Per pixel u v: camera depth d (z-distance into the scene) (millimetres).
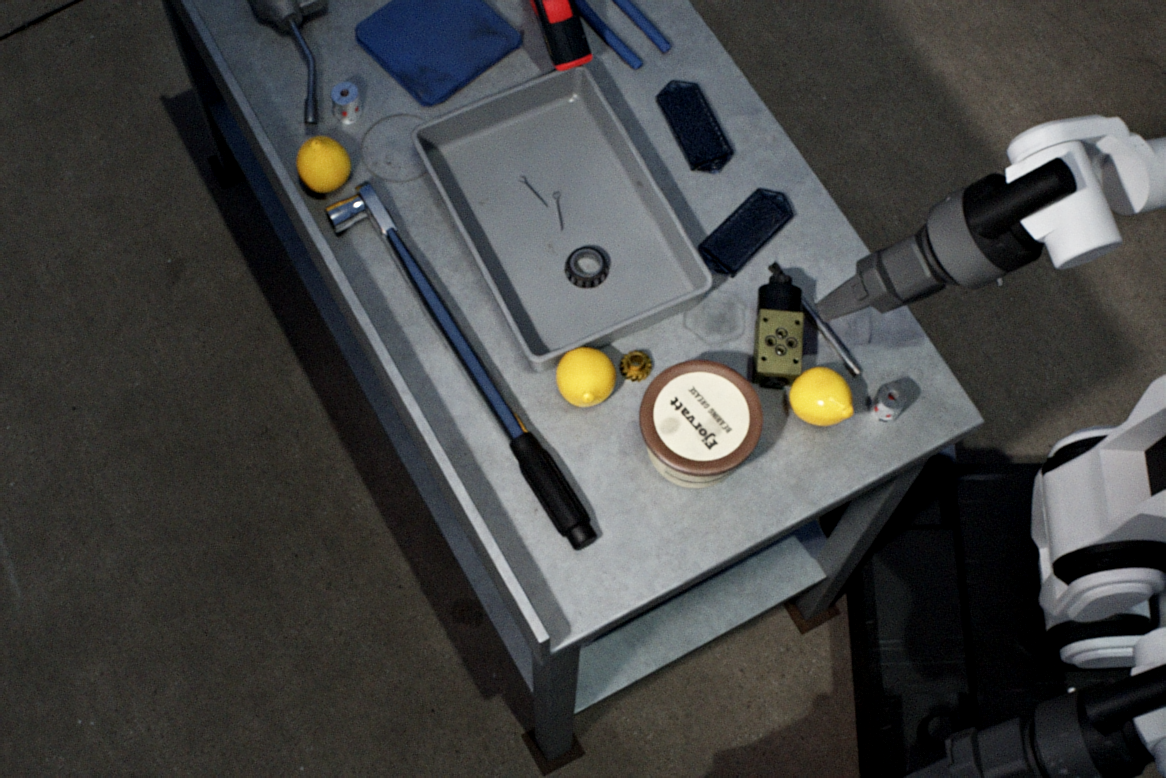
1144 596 1671
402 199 1609
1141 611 1962
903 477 1694
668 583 1489
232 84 1570
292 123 1636
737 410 1461
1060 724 1259
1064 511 1681
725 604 2082
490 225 1597
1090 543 1639
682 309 1560
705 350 1563
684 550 1499
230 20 1678
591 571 1491
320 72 1657
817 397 1489
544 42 1673
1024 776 1283
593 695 2042
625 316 1568
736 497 1516
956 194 1339
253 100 1645
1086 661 1996
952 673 2090
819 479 1524
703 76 1663
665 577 1491
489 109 1603
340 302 1558
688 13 1689
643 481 1519
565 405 1542
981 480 2199
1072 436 1705
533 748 2239
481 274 1584
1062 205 1258
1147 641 1247
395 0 1674
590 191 1611
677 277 1582
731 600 2084
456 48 1650
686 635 2069
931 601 2120
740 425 1456
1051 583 1785
